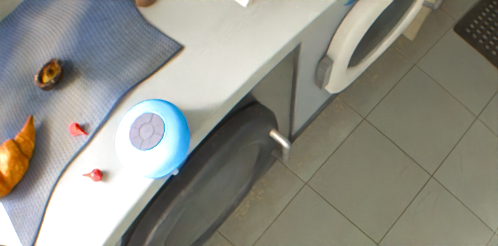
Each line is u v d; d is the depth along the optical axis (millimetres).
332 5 523
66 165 417
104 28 451
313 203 1384
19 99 411
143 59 457
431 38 1570
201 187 710
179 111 415
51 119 420
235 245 1314
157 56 459
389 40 1205
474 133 1538
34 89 419
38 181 406
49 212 408
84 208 419
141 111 397
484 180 1516
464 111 1544
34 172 407
